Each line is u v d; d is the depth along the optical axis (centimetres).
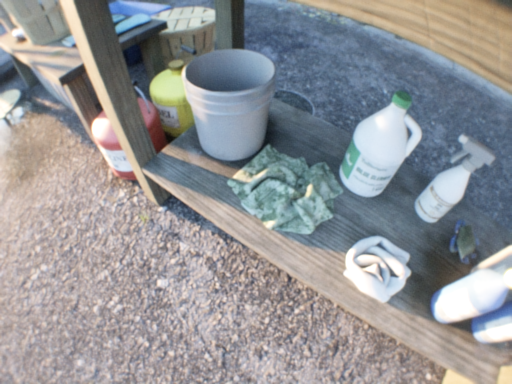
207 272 78.2
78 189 95.1
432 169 103.8
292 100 127.7
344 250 59.4
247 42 168.2
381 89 139.0
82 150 107.7
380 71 152.5
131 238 83.9
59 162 103.7
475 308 37.4
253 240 60.9
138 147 68.4
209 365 62.6
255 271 78.7
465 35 12.6
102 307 70.0
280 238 61.3
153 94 96.4
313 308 72.0
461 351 43.6
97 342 63.7
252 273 78.3
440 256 57.6
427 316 49.2
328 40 176.4
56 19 85.5
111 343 64.0
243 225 63.1
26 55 86.7
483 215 64.6
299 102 126.9
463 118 129.4
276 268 79.2
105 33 42.6
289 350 65.2
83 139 111.9
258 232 62.1
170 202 92.4
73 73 73.8
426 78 153.9
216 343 66.2
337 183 70.4
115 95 53.3
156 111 89.8
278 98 128.3
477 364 41.2
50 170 101.0
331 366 62.1
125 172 93.6
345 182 68.9
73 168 101.5
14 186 95.7
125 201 92.3
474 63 13.4
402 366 60.4
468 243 55.9
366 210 65.8
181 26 115.7
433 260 57.1
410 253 58.5
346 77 144.1
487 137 120.9
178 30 112.9
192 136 80.4
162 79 97.7
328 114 122.1
